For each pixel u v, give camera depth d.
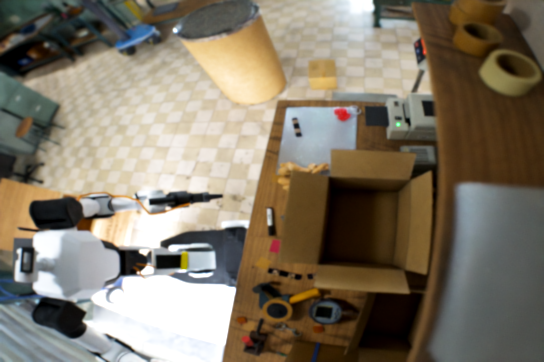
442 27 0.454
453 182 0.359
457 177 0.360
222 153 2.100
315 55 2.258
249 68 1.710
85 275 0.671
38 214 0.674
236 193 1.966
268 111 2.143
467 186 0.352
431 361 0.282
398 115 0.952
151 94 2.528
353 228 0.956
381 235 0.927
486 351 0.267
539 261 0.292
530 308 0.272
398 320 0.813
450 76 0.413
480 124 0.375
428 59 0.435
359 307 0.862
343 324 0.852
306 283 0.929
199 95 2.366
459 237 0.333
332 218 0.983
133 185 2.192
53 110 2.833
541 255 0.293
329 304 0.845
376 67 2.087
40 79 3.461
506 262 0.305
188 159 2.151
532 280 0.286
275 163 1.104
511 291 0.289
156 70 2.659
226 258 1.632
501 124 0.367
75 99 2.880
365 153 0.737
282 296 0.891
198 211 1.983
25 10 2.484
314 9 2.521
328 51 2.247
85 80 2.985
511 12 0.425
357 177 0.813
